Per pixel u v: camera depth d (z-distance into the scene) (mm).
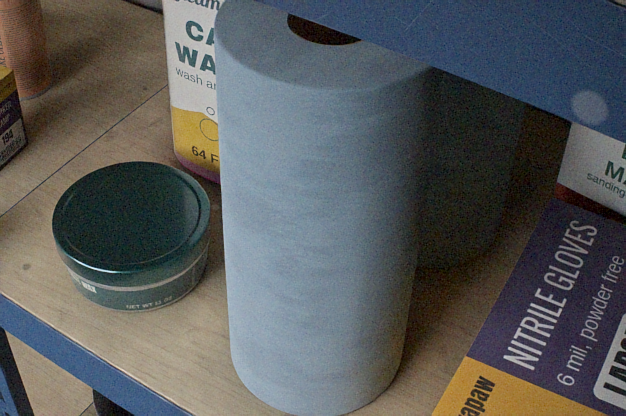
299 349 557
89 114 935
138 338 651
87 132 914
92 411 979
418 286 693
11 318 692
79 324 659
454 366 638
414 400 617
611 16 272
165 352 643
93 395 829
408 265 543
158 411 632
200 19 660
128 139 812
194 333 656
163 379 626
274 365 577
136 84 974
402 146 461
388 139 451
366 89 425
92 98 955
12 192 848
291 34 457
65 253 639
